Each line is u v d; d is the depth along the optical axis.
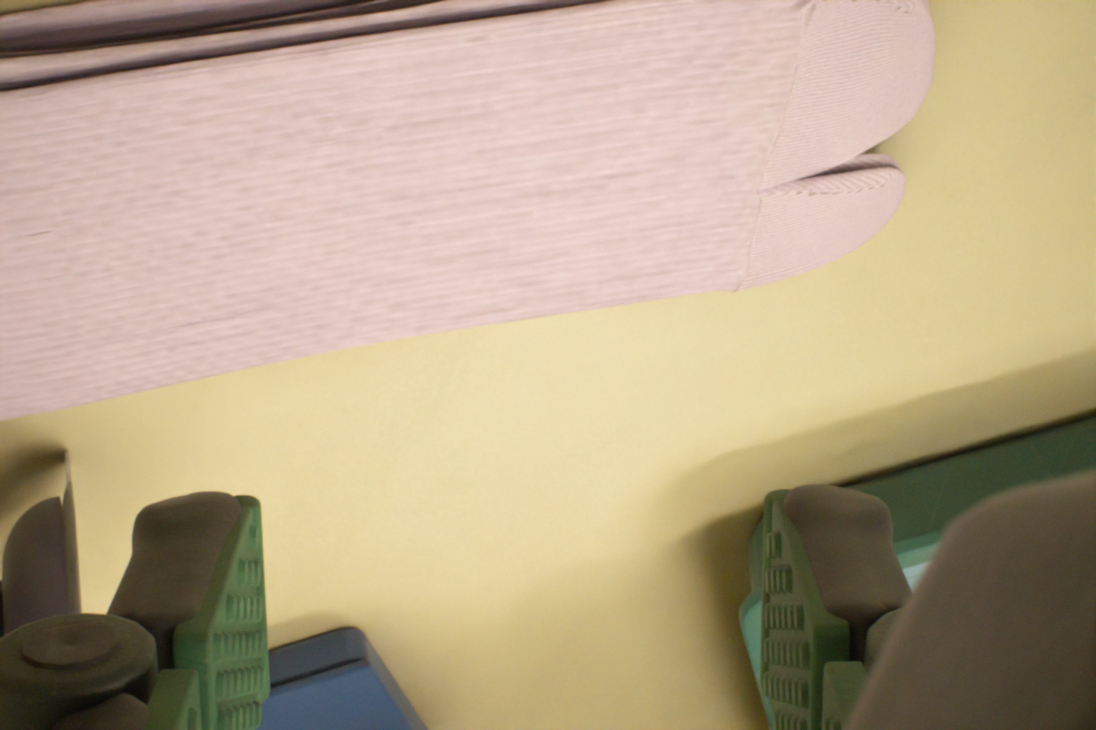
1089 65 0.465
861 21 0.416
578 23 0.401
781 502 0.249
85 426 0.494
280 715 0.582
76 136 0.399
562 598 0.594
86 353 0.447
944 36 0.449
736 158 0.439
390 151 0.418
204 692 0.223
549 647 0.613
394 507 0.544
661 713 0.657
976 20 0.447
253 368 0.489
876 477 0.577
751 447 0.554
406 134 0.415
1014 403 0.562
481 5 0.399
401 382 0.504
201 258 0.431
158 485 0.517
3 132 0.395
